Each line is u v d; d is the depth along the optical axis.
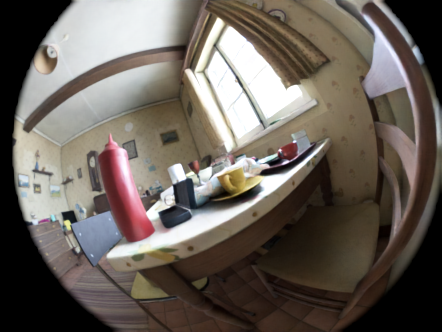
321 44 0.303
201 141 2.101
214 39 1.061
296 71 0.455
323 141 0.431
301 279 0.141
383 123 0.111
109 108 1.522
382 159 0.145
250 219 0.181
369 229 0.115
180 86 2.226
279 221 0.278
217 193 0.291
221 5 0.473
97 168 1.346
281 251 0.302
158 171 2.017
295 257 0.240
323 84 0.413
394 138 0.065
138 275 0.226
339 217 0.281
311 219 0.391
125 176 0.178
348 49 0.201
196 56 1.373
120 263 0.069
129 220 0.145
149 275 0.104
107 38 0.420
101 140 1.571
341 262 0.107
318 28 0.253
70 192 0.822
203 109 1.386
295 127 0.654
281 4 0.285
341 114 0.388
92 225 0.203
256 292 0.341
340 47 0.230
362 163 0.330
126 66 0.943
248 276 0.521
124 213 0.144
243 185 0.281
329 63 0.330
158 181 1.935
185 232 0.161
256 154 1.030
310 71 0.414
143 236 0.149
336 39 0.219
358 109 0.298
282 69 0.519
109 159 0.157
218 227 0.159
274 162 0.473
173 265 0.150
